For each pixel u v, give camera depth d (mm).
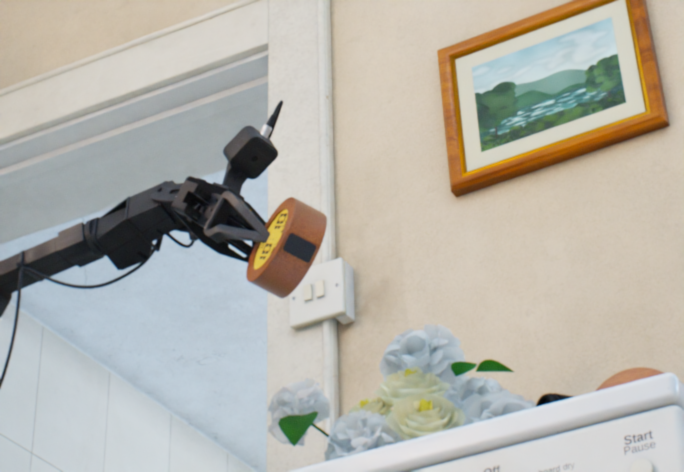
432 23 2773
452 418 1957
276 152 2082
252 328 3992
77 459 3907
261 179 3530
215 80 2958
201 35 2980
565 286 2401
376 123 2717
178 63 2970
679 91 2483
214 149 3113
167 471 4207
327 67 2806
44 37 3203
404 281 2533
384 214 2615
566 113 2538
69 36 3171
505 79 2625
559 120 2538
